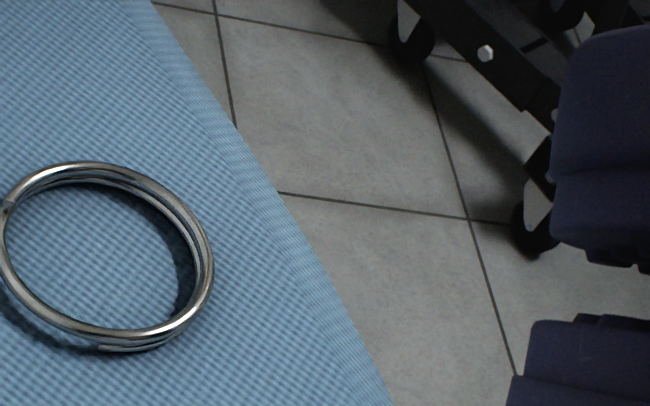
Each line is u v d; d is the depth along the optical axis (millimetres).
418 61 1623
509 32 1497
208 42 1536
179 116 182
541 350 65
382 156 1516
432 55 1675
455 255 1453
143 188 167
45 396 146
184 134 180
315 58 1588
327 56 1598
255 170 185
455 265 1443
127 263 162
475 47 1522
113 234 164
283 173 1440
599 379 60
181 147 178
